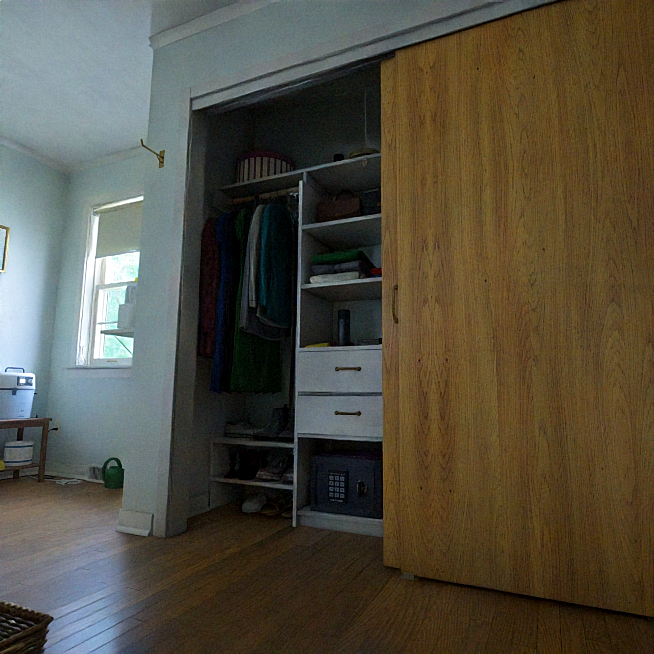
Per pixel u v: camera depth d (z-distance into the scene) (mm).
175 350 2116
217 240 2437
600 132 1528
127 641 1177
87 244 3674
